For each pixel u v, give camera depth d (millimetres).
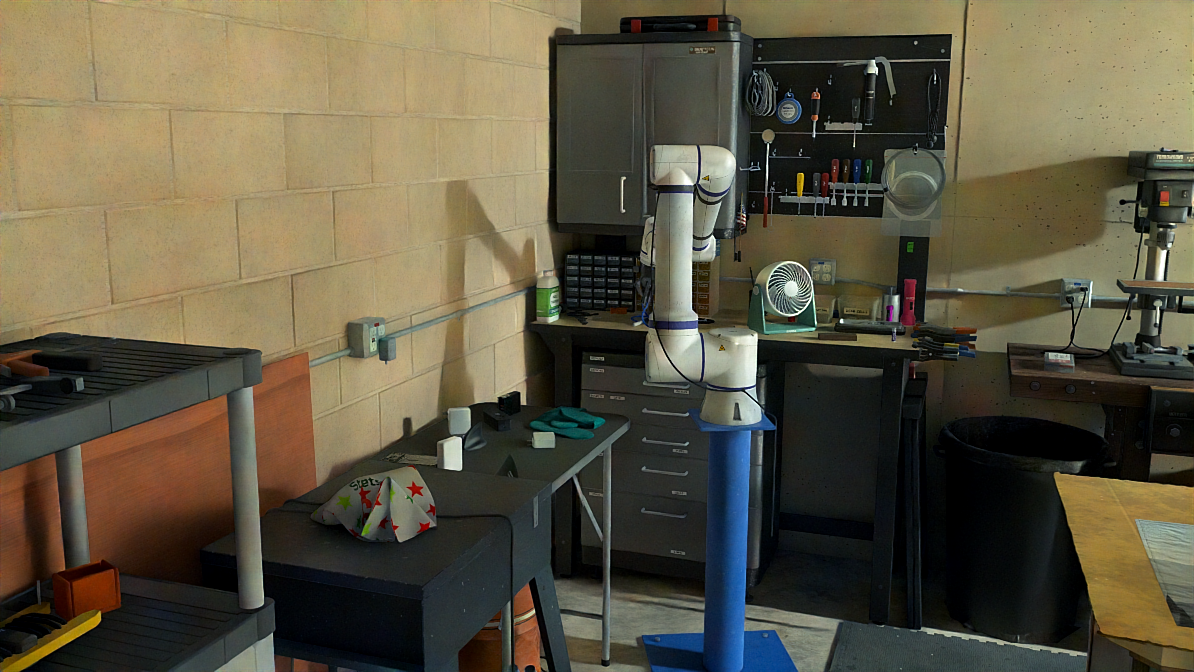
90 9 2077
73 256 2077
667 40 4082
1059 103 4014
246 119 2537
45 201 2006
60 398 1503
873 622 3976
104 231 2152
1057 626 3840
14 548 1957
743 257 4512
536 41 4136
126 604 1893
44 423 1399
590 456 3150
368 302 3107
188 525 2394
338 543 2173
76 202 2075
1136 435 3582
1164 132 3915
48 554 2031
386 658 2068
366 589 2017
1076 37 3957
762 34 4330
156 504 2296
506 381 4082
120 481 2195
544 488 2522
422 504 2332
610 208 4279
